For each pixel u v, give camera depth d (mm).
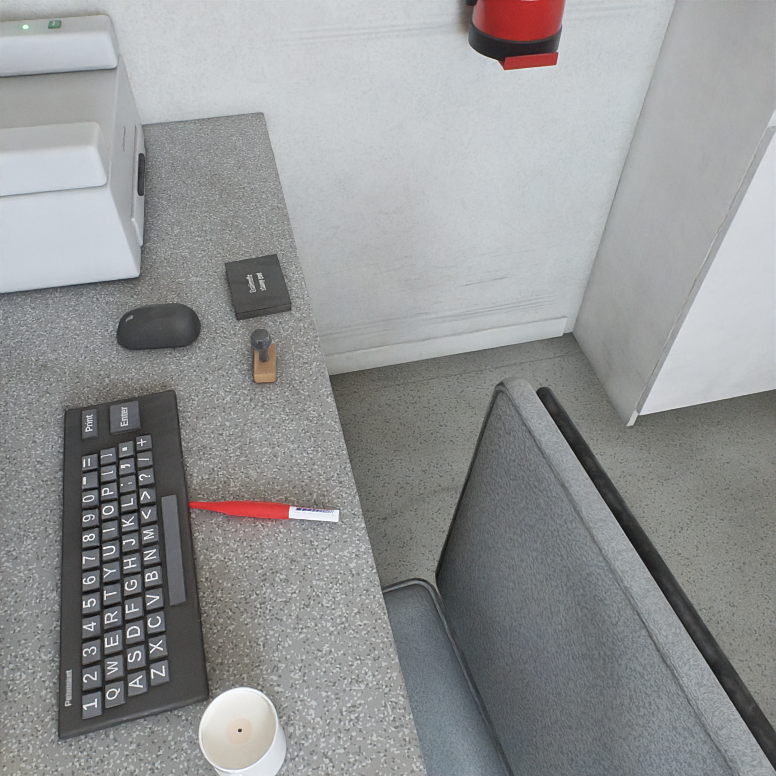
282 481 753
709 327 1462
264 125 1218
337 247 1526
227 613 659
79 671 611
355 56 1217
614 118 1443
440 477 1633
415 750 586
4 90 982
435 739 840
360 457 1665
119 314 912
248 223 1040
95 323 901
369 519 1559
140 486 729
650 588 517
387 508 1577
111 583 663
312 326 904
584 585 559
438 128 1363
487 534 716
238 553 698
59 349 871
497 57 1116
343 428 1719
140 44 1119
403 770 576
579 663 595
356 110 1293
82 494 720
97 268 920
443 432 1717
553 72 1330
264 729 539
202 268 973
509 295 1774
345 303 1658
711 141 1248
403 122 1335
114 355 866
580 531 562
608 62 1342
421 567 1487
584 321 1860
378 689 617
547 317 1875
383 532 1539
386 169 1405
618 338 1697
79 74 1015
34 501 732
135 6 1076
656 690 493
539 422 613
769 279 1387
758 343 1554
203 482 750
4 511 724
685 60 1279
